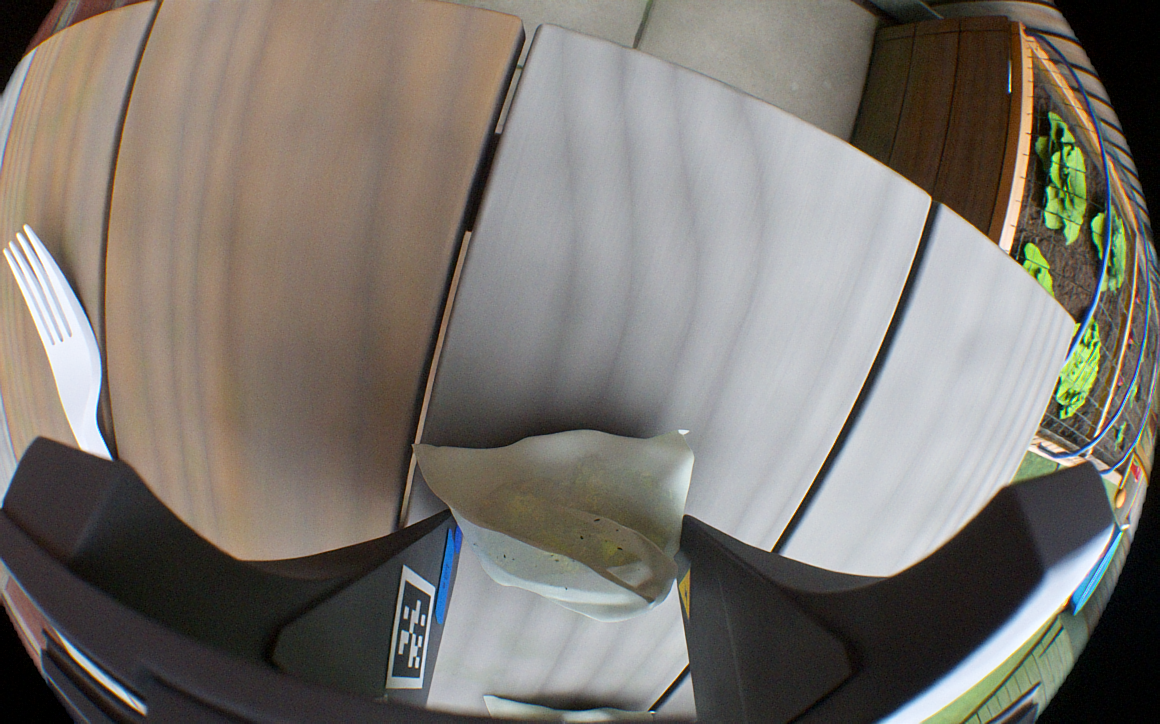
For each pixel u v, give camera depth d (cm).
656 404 13.3
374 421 13.4
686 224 11.8
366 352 12.7
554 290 12.3
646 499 12.3
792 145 11.1
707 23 81.9
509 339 12.7
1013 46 39.3
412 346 12.7
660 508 12.3
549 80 10.6
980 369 13.2
